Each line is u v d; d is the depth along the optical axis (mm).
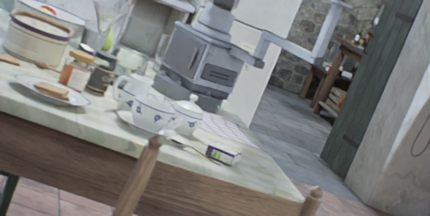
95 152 2293
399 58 7200
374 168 6932
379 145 6987
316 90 11096
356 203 6771
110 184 2315
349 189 7162
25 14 3085
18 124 2249
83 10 5661
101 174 2307
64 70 2498
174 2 5699
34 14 3091
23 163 2271
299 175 6926
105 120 2343
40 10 3137
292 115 9847
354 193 7095
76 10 5655
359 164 7203
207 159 2371
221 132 2794
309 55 2730
